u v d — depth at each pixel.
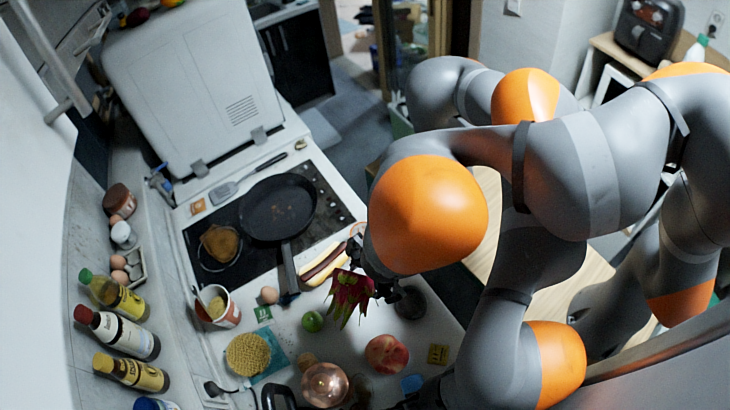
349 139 2.392
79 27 0.314
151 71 0.788
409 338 0.740
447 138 0.381
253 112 1.100
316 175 1.051
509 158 0.327
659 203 1.034
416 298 0.765
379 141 2.345
